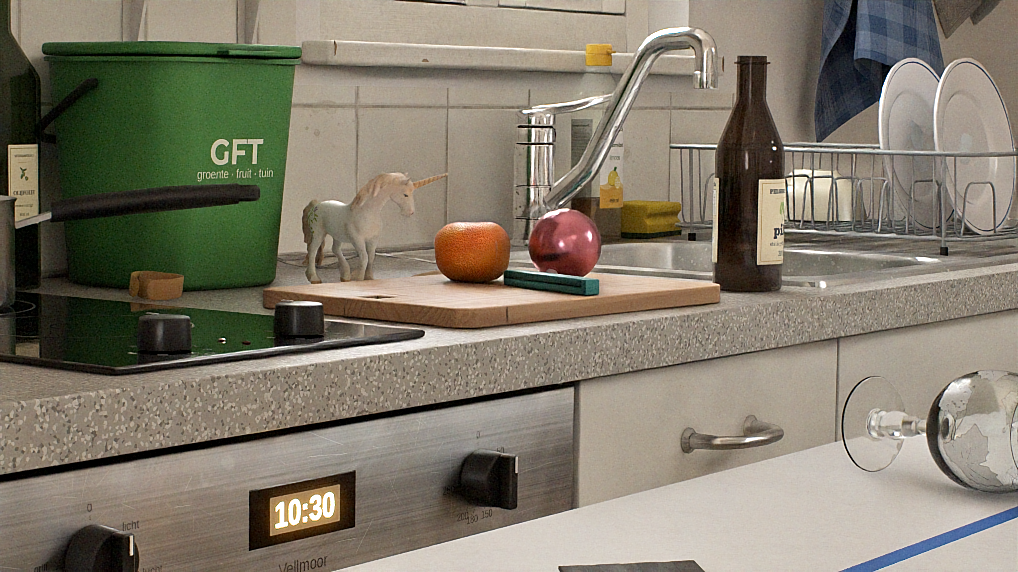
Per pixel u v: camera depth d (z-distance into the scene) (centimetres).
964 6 324.1
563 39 267.5
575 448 163.1
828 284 197.1
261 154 186.9
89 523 124.4
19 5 190.8
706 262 245.1
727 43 286.6
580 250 175.9
